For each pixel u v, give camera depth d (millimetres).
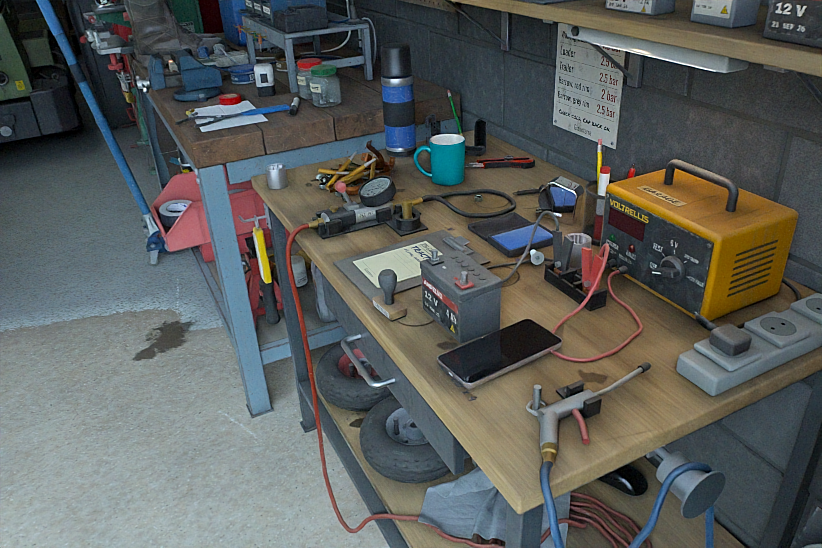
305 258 2362
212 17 3839
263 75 1886
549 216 1281
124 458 1870
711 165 1160
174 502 1722
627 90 1295
